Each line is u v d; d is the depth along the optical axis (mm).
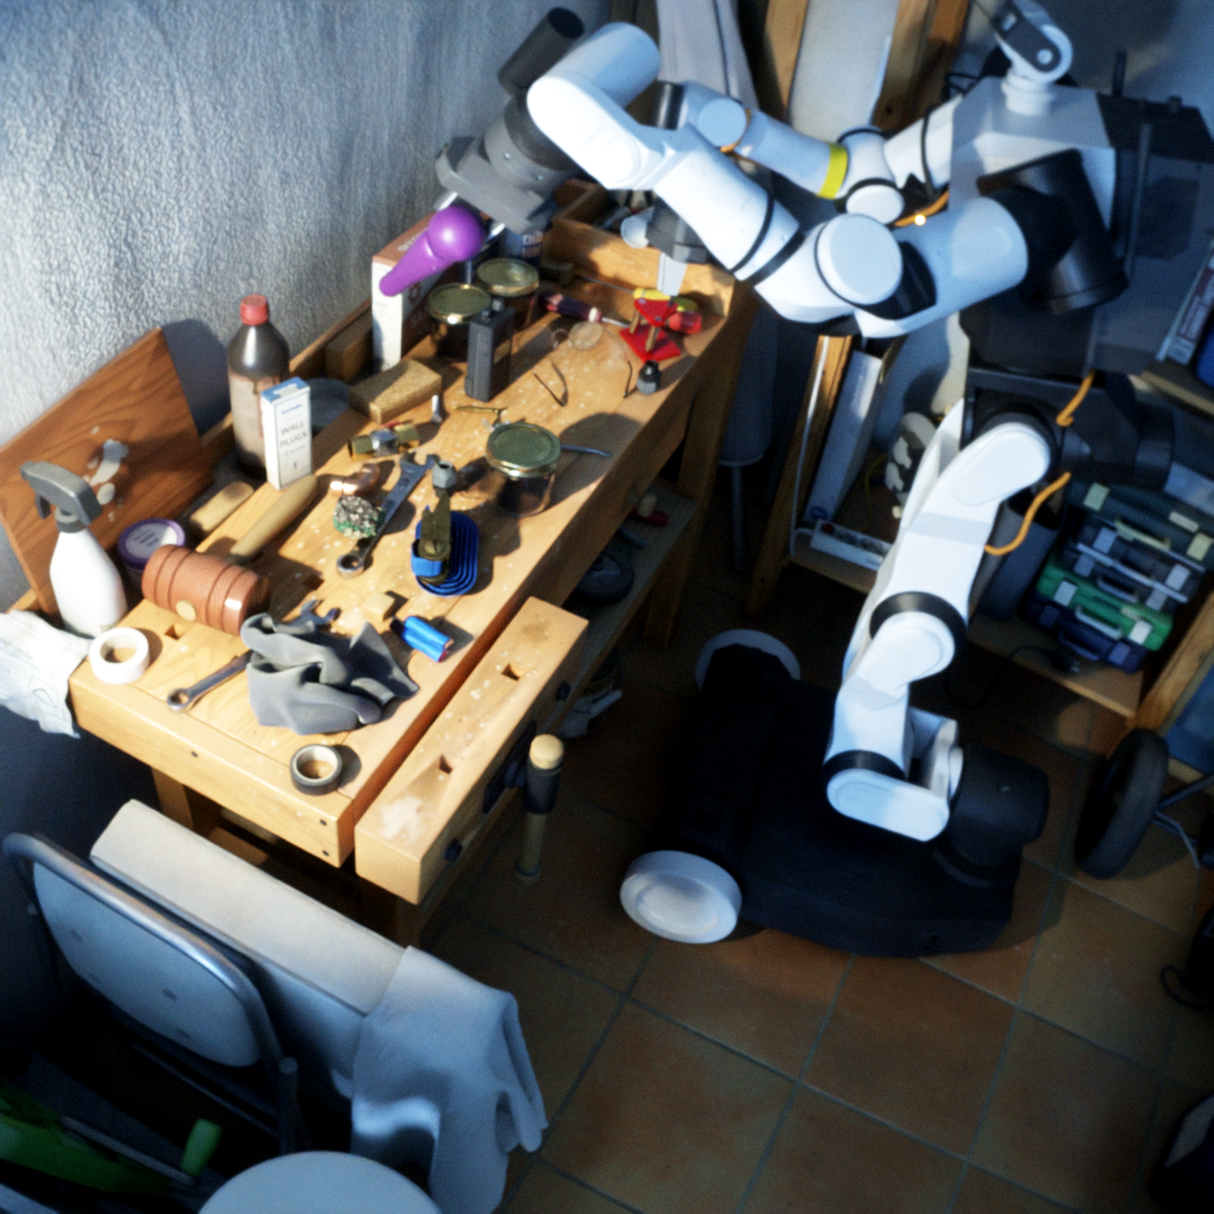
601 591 1874
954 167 1109
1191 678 2116
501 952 2021
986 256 939
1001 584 2182
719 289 1695
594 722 2296
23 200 1075
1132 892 2107
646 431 1563
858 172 1428
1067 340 1188
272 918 1214
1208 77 1666
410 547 1380
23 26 954
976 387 1326
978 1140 1802
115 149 1158
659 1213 1738
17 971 1701
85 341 1264
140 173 1211
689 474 2117
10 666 1288
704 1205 1746
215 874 1242
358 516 1350
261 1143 1797
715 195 909
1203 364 1629
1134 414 1282
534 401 1564
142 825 1276
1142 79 1734
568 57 888
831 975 2001
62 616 1318
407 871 1143
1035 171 942
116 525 1384
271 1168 952
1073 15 1726
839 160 1427
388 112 1582
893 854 1957
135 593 1388
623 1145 1809
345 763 1186
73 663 1249
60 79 1033
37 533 1284
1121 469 1316
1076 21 1731
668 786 2245
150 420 1385
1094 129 1047
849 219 894
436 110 1693
